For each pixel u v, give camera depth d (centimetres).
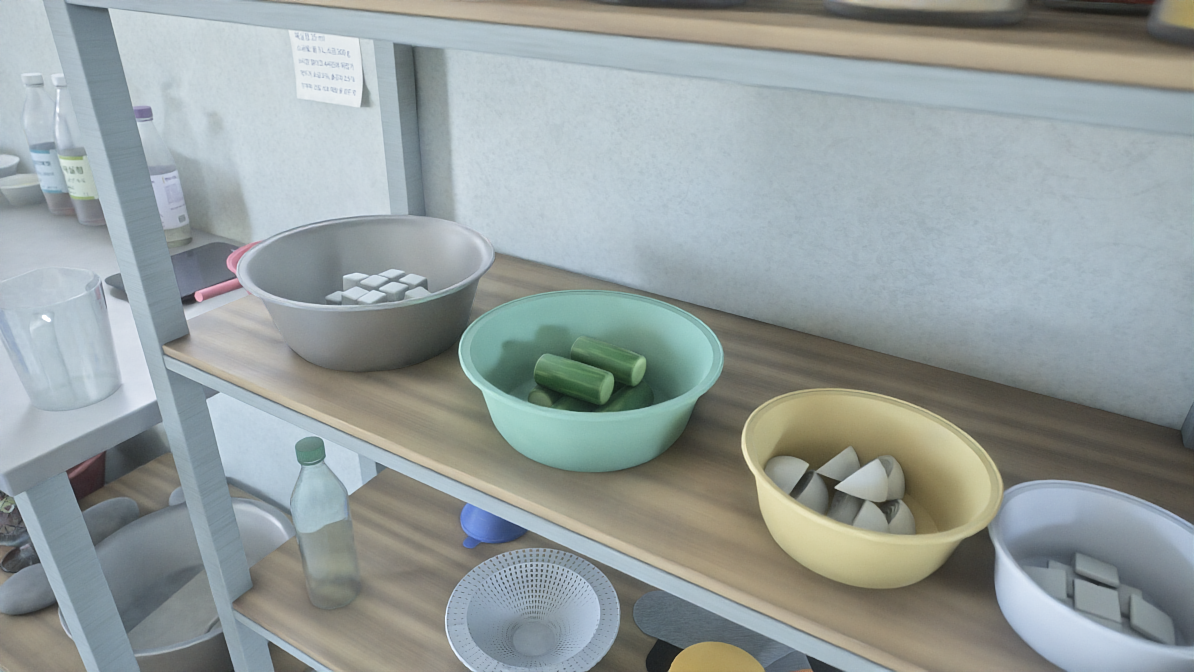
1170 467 69.7
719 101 87.2
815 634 52.7
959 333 83.8
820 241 87.7
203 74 131.7
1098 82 32.6
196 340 85.3
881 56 36.4
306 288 91.3
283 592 104.6
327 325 75.2
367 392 76.8
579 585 97.0
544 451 65.2
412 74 106.5
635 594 106.3
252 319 90.3
